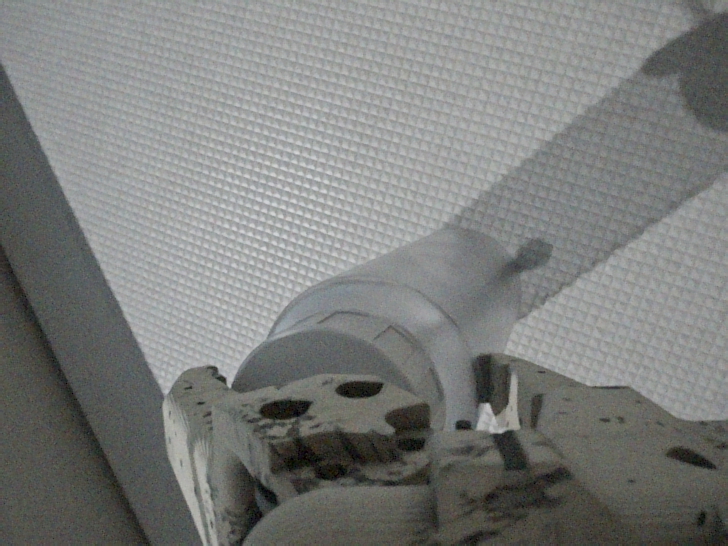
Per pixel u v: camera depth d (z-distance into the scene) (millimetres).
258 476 63
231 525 80
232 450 75
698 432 78
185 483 103
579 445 59
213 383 121
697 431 78
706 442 73
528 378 120
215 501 83
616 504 50
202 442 93
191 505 100
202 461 89
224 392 115
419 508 50
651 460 56
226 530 80
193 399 112
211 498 85
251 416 66
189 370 133
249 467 66
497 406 132
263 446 61
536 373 123
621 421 64
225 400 78
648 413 67
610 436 61
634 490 51
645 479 53
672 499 50
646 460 56
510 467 69
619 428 63
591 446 59
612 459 56
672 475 53
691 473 54
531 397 111
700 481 52
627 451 58
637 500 50
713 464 57
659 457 57
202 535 94
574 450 58
